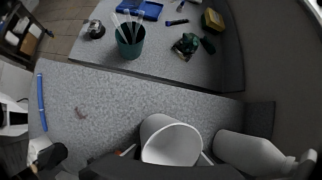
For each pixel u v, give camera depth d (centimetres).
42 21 81.0
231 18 34.0
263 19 18.3
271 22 15.2
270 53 18.0
